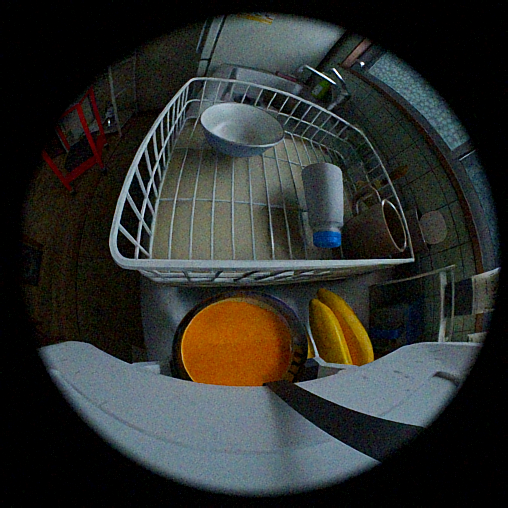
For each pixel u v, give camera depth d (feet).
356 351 0.505
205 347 0.278
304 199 0.902
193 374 0.253
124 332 2.282
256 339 0.314
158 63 1.526
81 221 2.254
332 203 0.636
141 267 0.251
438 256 0.733
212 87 1.000
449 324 0.520
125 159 2.953
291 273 0.529
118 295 2.422
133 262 0.245
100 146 2.097
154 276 0.395
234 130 0.720
